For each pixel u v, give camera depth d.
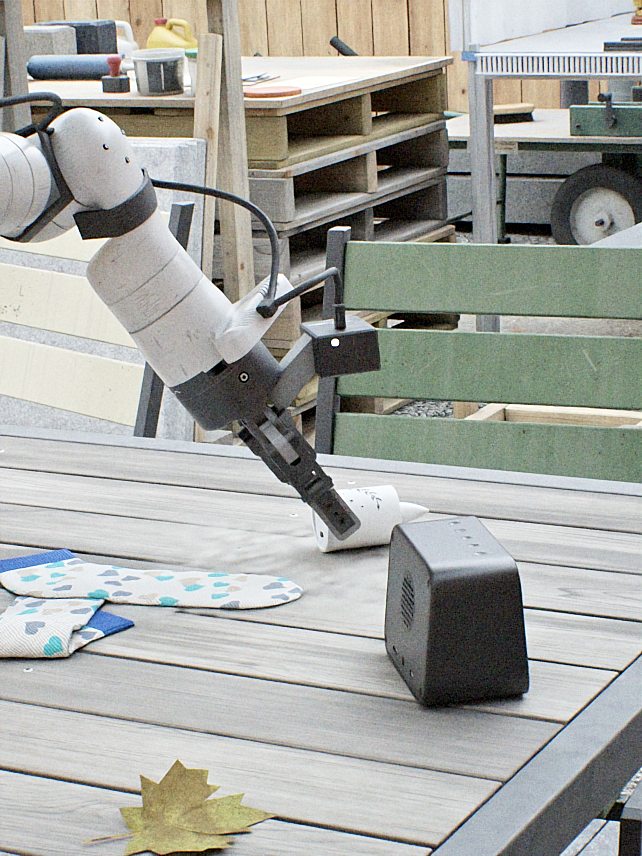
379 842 1.196
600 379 2.267
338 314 1.638
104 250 1.593
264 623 1.547
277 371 1.634
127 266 1.582
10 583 1.645
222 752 1.325
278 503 1.822
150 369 2.621
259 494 1.856
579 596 1.562
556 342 2.286
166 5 8.085
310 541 1.716
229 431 4.475
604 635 1.485
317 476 1.701
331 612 1.558
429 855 1.182
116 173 1.560
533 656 1.454
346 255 2.377
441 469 1.894
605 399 2.264
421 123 5.085
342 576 1.631
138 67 4.639
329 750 1.322
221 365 1.616
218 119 4.353
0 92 4.585
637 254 2.257
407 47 7.674
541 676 1.418
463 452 2.319
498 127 6.605
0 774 1.311
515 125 6.630
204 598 1.586
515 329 5.841
